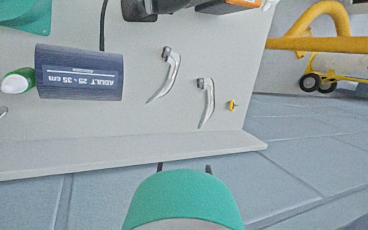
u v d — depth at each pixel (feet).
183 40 1.324
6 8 0.734
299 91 6.575
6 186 0.893
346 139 2.387
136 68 1.259
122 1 1.070
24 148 1.058
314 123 2.942
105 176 1.068
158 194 0.358
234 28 1.458
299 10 5.293
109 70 1.035
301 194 1.166
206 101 1.566
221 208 0.338
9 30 0.939
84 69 0.975
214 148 1.399
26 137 1.135
